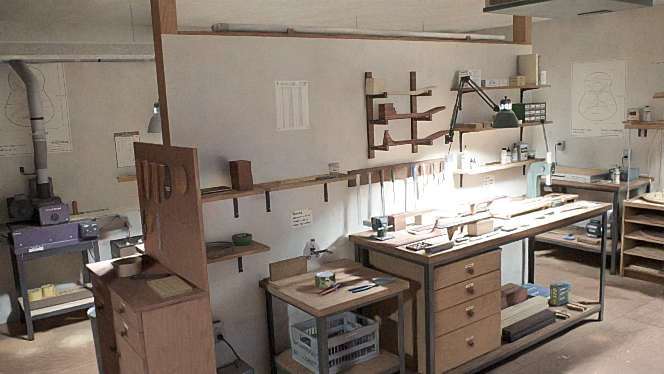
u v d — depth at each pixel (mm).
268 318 3203
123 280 2807
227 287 3087
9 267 4693
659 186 4932
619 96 5626
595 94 5828
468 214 3954
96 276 2929
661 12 5192
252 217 3134
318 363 2973
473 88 3729
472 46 4048
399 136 3719
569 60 6015
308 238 3373
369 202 3625
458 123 3992
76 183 4944
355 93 3468
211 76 2906
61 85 4787
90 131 4968
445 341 3218
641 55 5396
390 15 5332
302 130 3269
